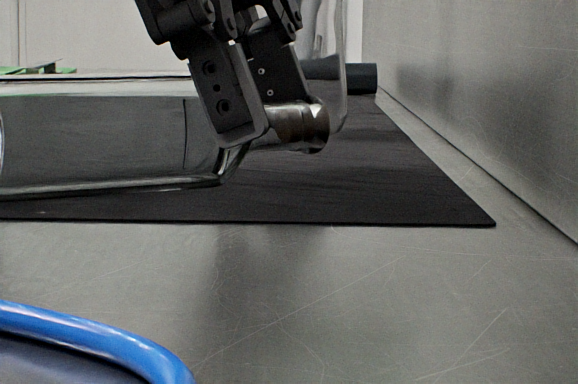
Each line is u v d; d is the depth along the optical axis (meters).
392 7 1.000
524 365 0.293
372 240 0.434
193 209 0.481
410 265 0.396
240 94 0.504
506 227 0.463
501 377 0.284
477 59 0.621
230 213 0.475
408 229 0.456
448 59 0.712
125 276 0.374
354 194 0.524
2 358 0.290
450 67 0.705
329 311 0.338
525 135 0.510
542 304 0.351
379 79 1.093
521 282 0.376
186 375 0.255
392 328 0.323
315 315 0.334
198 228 0.449
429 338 0.314
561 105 0.452
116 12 2.275
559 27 0.456
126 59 2.288
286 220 0.463
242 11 0.597
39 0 2.267
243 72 0.505
